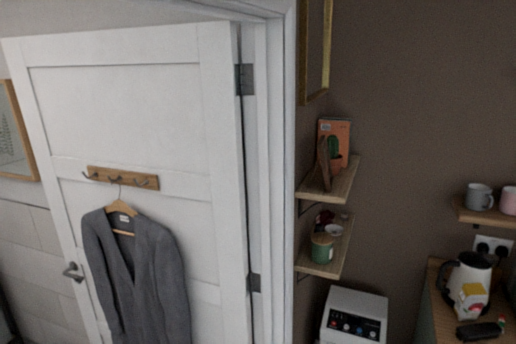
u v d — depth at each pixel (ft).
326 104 5.036
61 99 3.913
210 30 2.845
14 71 4.020
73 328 6.637
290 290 3.874
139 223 3.840
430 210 4.983
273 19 2.761
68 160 4.217
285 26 2.762
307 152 4.171
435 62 4.284
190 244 3.920
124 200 4.106
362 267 5.793
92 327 5.512
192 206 3.692
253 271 3.854
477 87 4.201
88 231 4.236
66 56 3.603
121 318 4.814
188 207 3.721
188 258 4.021
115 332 4.845
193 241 3.883
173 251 3.797
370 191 5.249
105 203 4.273
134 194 3.996
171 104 3.316
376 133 4.897
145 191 3.864
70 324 6.627
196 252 3.929
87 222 4.188
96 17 3.770
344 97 4.895
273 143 3.170
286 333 4.048
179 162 3.541
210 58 2.939
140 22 3.567
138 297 4.407
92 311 5.325
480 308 3.929
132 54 3.253
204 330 4.401
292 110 3.102
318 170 4.380
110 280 4.569
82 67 3.606
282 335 4.042
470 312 4.000
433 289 4.771
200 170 3.468
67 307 6.425
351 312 5.117
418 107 4.551
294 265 4.125
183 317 4.119
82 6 3.792
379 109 4.761
